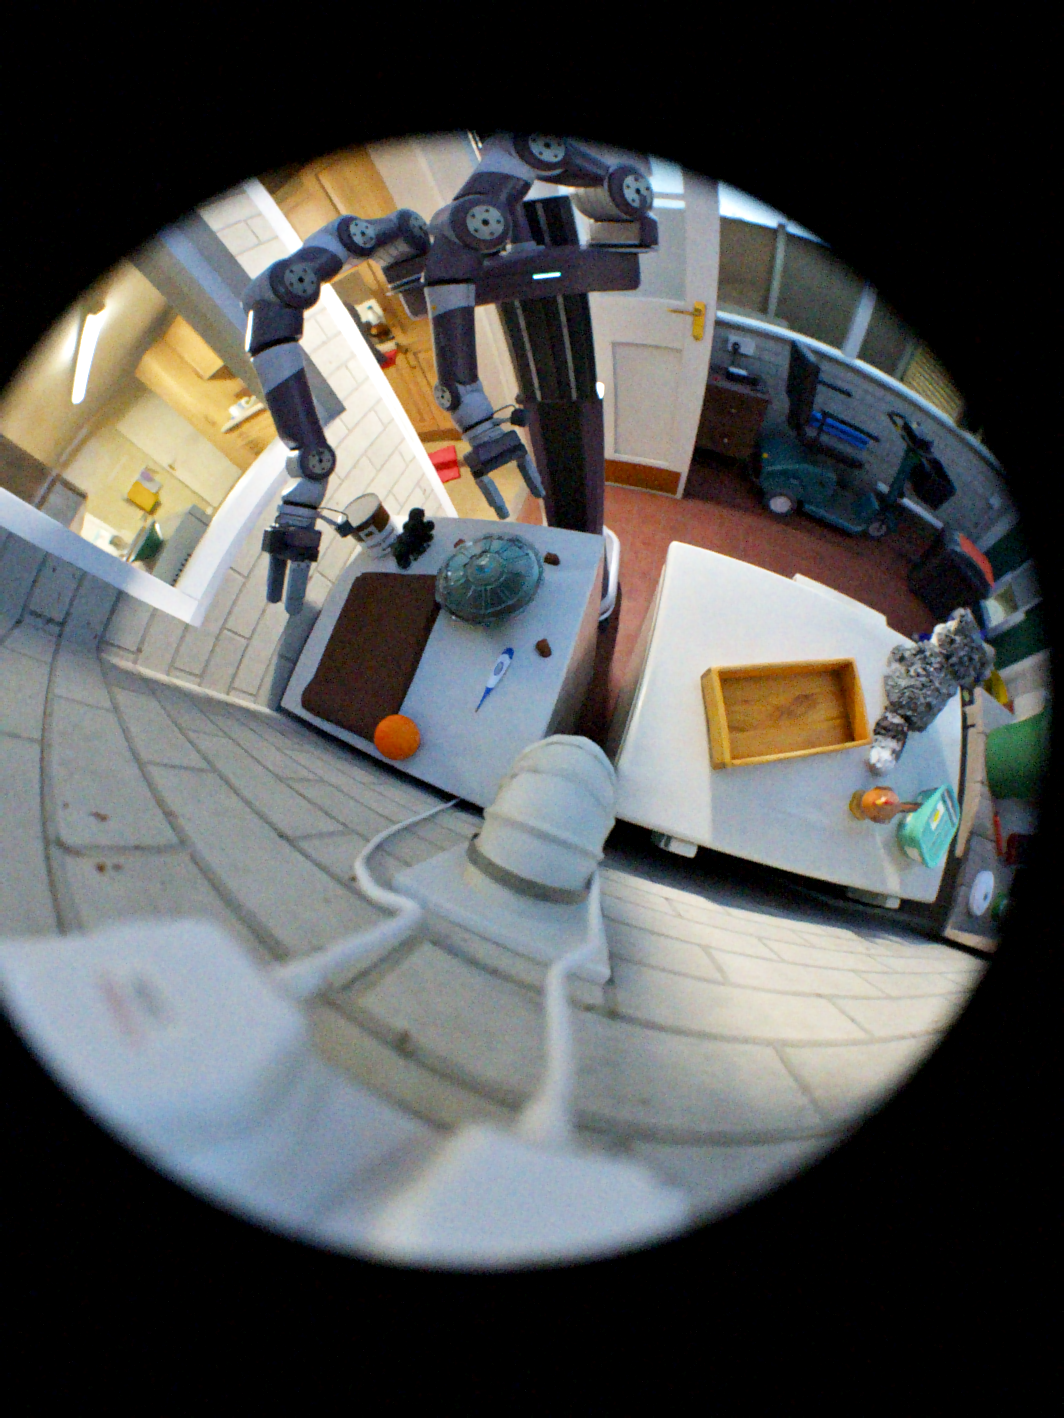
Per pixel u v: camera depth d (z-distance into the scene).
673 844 0.428
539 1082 0.068
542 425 0.748
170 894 0.085
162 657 0.430
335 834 0.237
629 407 1.050
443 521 0.688
